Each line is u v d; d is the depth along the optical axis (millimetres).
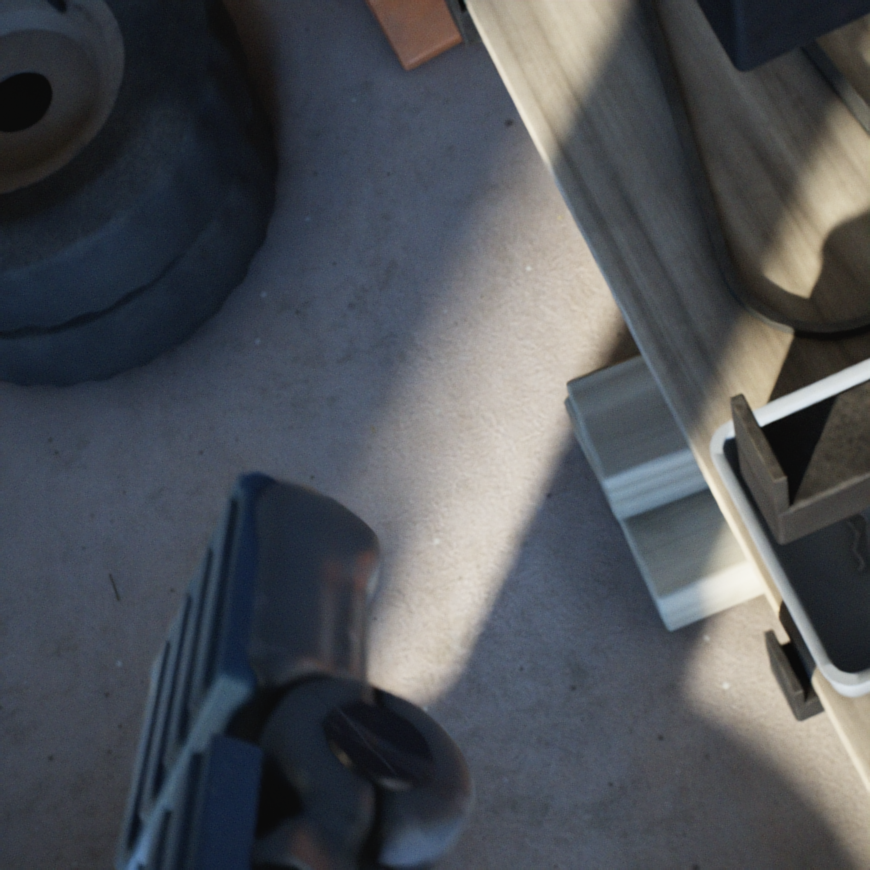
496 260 1480
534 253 1474
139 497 1474
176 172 1347
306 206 1549
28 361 1469
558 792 1291
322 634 118
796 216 1075
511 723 1319
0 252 1340
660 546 1252
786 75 1115
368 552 130
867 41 1111
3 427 1535
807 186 1081
